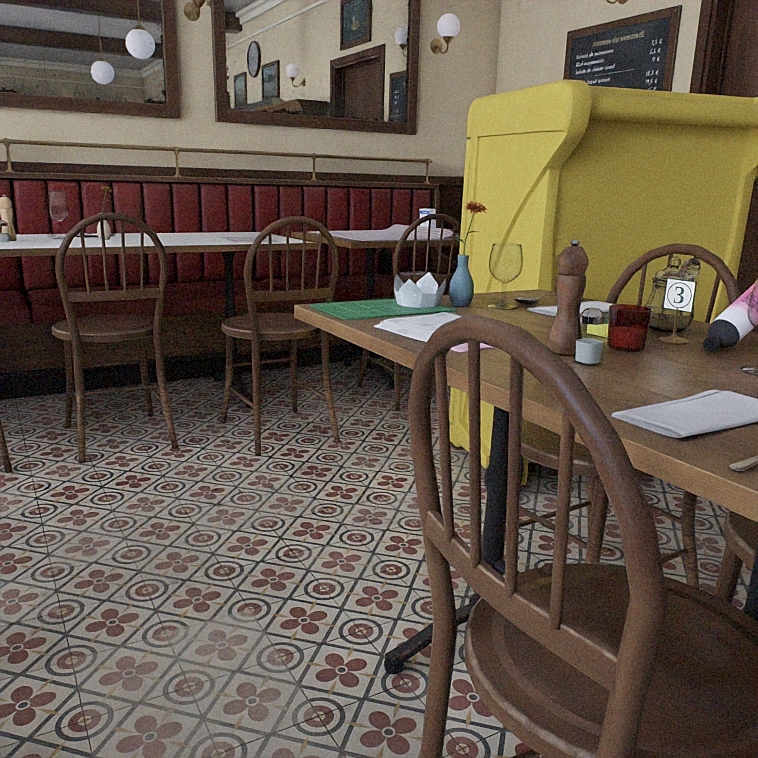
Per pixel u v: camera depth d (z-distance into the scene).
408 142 4.502
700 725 0.740
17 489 2.317
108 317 2.820
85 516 2.144
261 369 3.843
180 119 3.785
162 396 2.675
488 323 0.637
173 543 1.999
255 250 2.467
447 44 4.322
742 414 0.813
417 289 1.474
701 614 0.936
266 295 2.550
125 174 3.694
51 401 3.231
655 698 0.778
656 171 2.182
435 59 4.452
